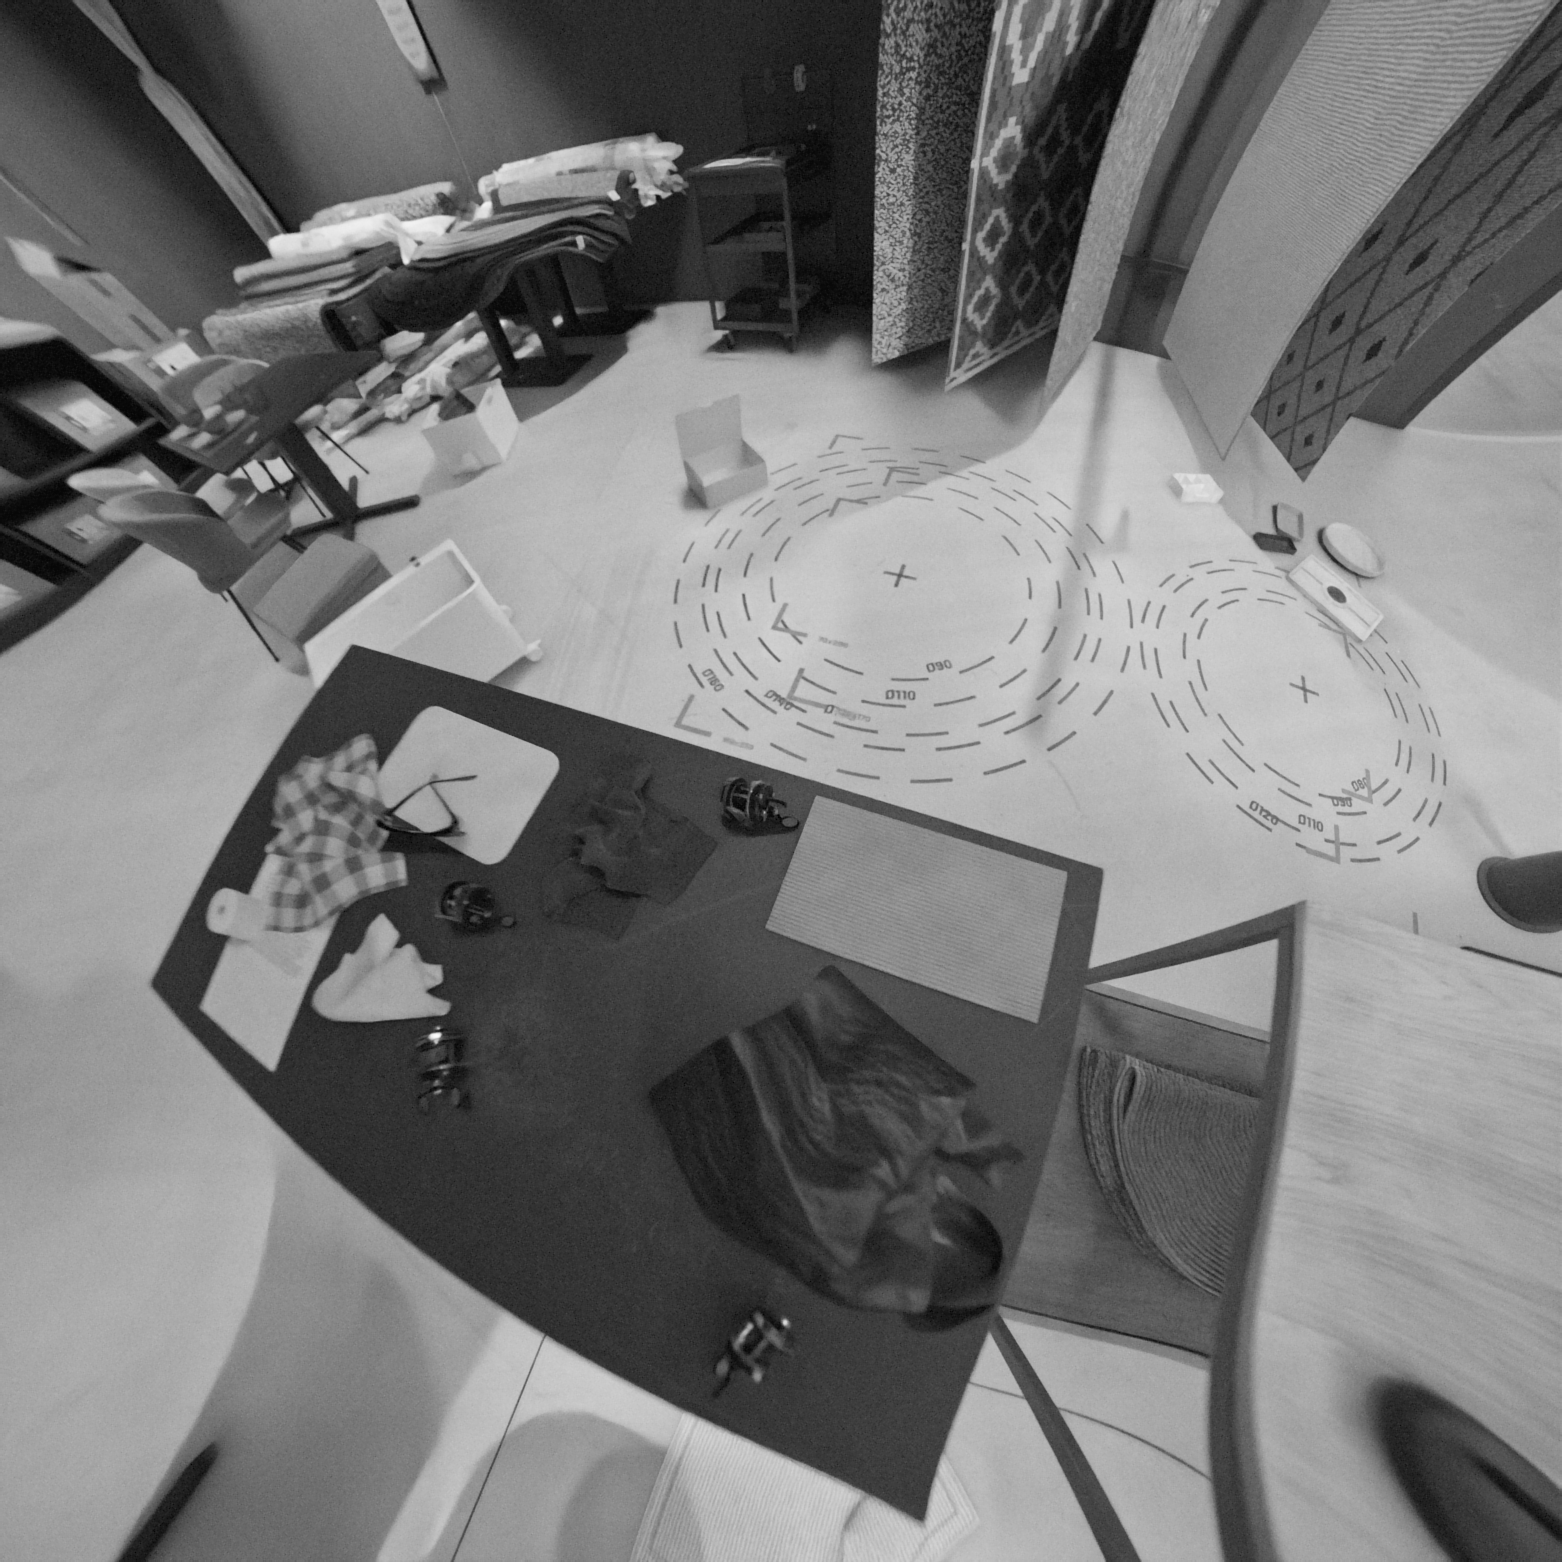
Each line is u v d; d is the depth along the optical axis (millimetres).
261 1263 1028
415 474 2507
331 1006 576
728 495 2054
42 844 1737
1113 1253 828
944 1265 436
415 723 767
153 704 2041
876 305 1968
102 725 2044
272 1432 888
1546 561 1645
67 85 2538
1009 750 1493
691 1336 423
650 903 618
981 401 2274
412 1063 511
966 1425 825
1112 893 1296
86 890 1602
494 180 2307
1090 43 1298
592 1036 558
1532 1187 336
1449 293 1155
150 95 2680
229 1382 930
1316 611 1619
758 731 1594
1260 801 1352
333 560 1640
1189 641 1602
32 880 1654
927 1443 360
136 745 1933
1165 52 1142
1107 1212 864
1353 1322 312
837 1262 368
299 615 1538
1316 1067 399
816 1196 383
